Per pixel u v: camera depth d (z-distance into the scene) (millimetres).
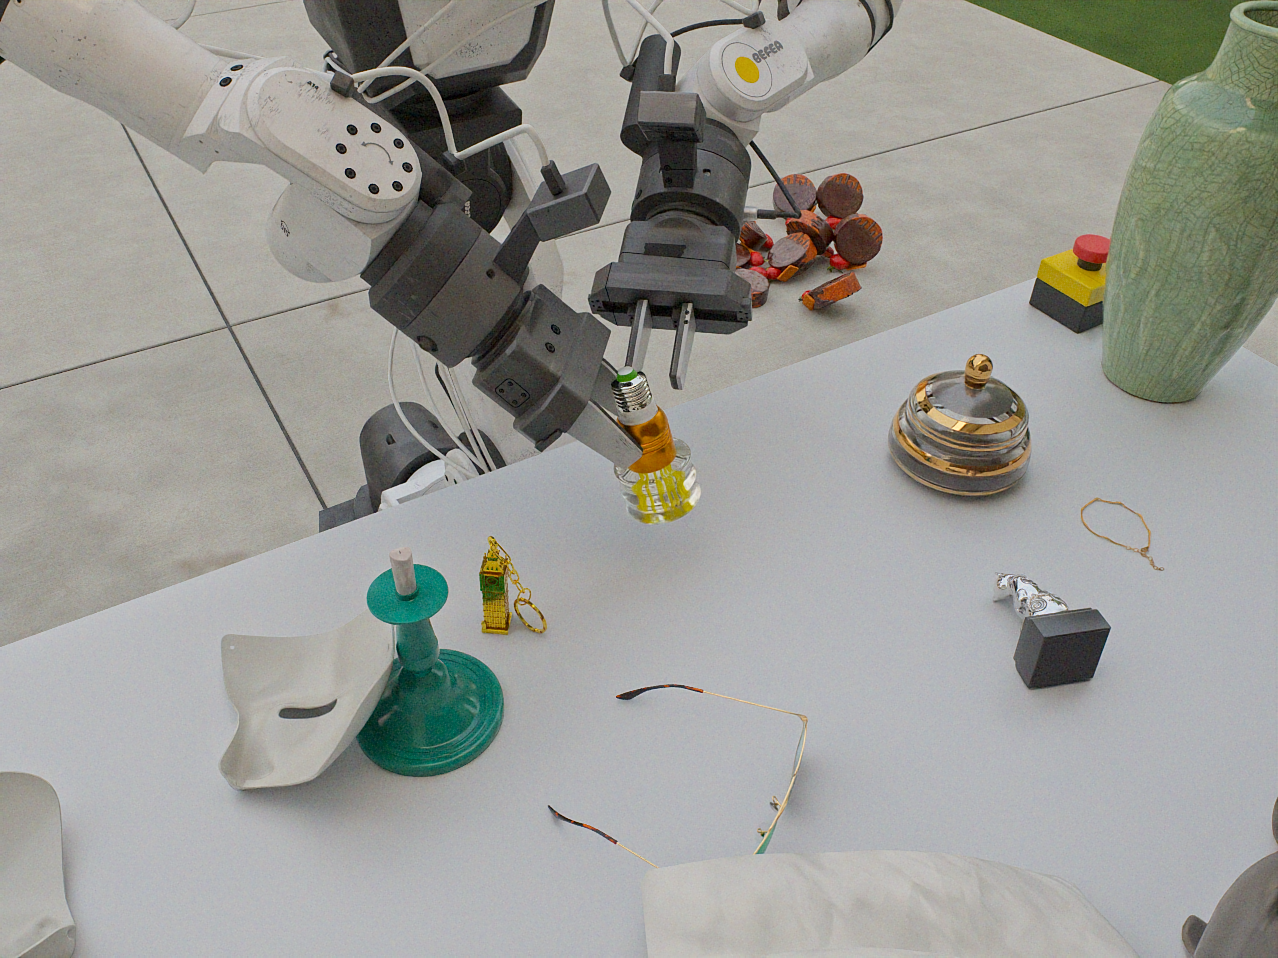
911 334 1092
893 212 2990
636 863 651
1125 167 3230
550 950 610
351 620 763
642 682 755
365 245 667
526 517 882
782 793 689
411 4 931
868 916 586
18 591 1884
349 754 708
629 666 766
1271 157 821
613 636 787
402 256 675
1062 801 686
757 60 855
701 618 801
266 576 829
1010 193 3088
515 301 712
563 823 671
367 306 2597
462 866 649
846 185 2870
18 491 2082
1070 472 931
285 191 694
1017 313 1124
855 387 1022
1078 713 738
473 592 818
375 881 641
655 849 658
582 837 664
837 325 2552
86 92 617
